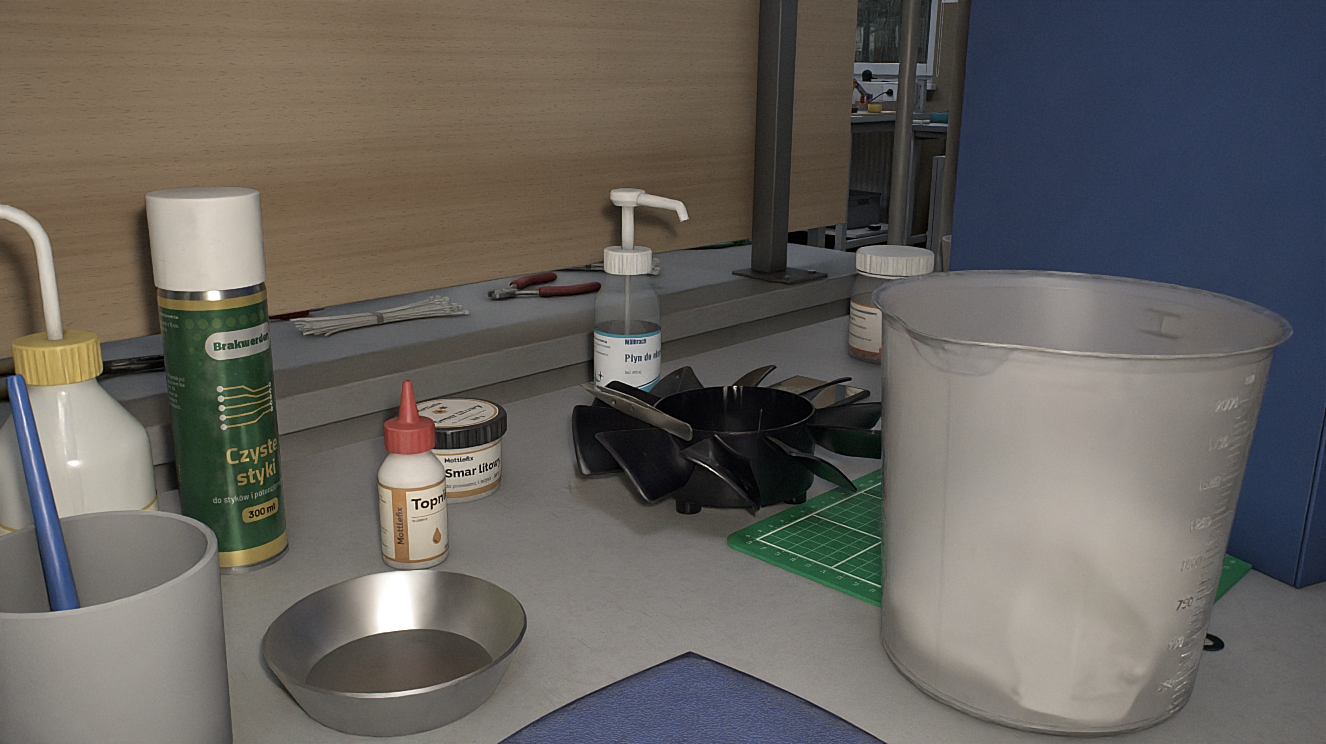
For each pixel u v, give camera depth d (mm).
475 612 510
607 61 1069
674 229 1182
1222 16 576
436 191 959
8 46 708
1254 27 561
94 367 466
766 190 1249
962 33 1212
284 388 826
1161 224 623
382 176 919
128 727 343
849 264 1353
